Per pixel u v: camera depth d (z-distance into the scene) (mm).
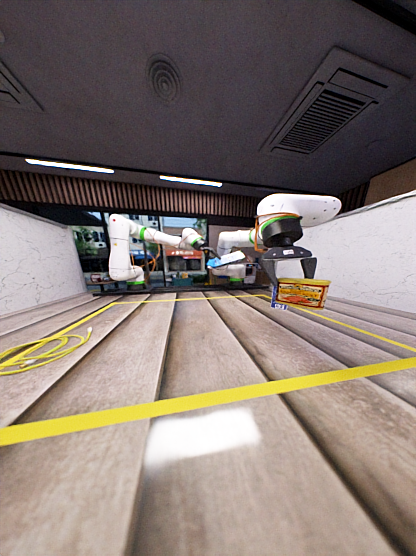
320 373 254
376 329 421
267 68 1076
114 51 982
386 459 142
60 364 285
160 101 1268
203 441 158
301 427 171
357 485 126
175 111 1369
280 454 147
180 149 1819
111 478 131
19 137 1626
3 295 596
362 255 702
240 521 109
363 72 1087
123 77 1118
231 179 2471
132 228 818
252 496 120
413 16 849
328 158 2003
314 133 1587
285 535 103
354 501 117
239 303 719
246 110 1367
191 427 172
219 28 891
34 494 123
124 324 476
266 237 355
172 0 795
